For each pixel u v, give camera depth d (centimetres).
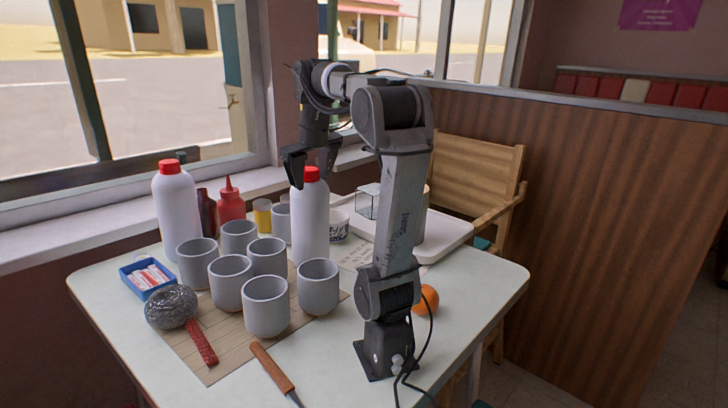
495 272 91.4
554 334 147.3
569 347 144.8
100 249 100.8
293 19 123.7
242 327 71.2
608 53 270.4
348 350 67.2
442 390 127.1
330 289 71.7
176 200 82.9
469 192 140.9
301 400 57.7
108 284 81.6
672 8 242.0
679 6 239.7
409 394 59.4
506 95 132.5
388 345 59.4
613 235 123.8
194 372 61.6
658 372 162.4
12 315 90.7
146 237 108.9
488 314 77.4
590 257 130.4
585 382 144.7
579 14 274.8
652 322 123.8
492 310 78.6
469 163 137.5
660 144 109.1
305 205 80.9
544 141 129.2
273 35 120.1
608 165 119.0
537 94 126.0
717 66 236.8
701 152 103.8
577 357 143.9
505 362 164.2
